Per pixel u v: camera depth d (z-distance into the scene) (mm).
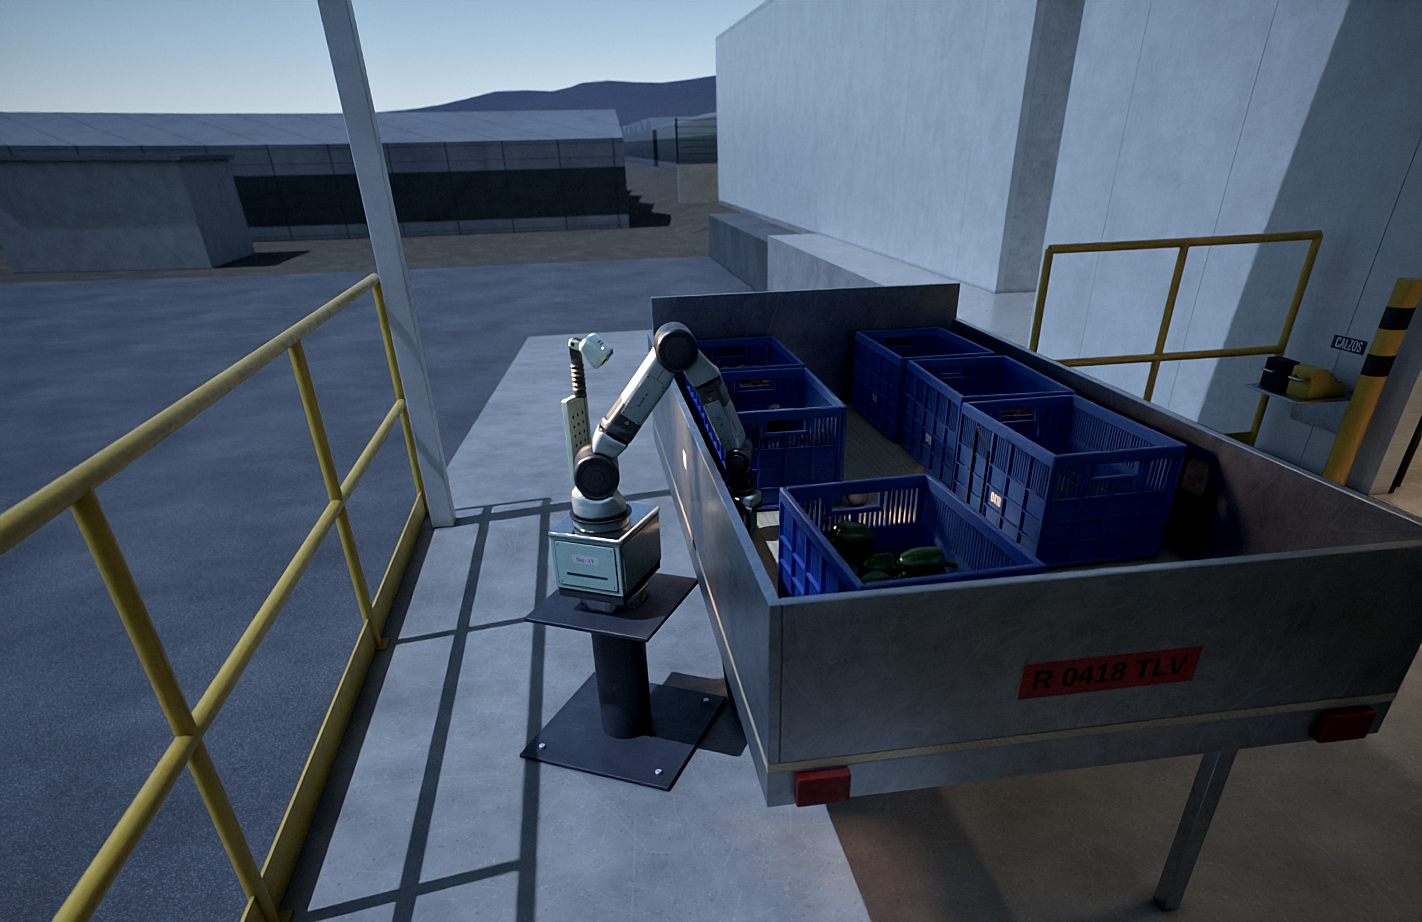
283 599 2206
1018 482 2148
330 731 2508
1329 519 1734
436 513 4005
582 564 2210
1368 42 3930
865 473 2783
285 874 2085
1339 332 4188
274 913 1964
